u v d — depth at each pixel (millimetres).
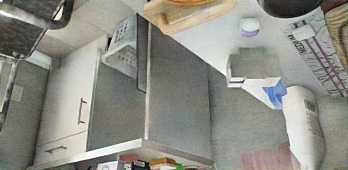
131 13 1958
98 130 1840
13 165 1966
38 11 1485
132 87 2187
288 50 555
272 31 502
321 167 1468
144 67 1626
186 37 516
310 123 649
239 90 1912
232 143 1818
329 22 419
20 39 1693
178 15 419
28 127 2120
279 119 1685
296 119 654
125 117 2049
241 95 1890
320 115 1553
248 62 529
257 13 461
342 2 398
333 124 1499
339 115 1495
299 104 659
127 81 2163
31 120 2152
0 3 864
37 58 2311
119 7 1904
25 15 902
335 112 1512
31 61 2273
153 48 1690
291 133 650
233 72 520
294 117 659
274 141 1661
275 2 284
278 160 1527
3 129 1980
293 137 644
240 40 525
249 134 1768
